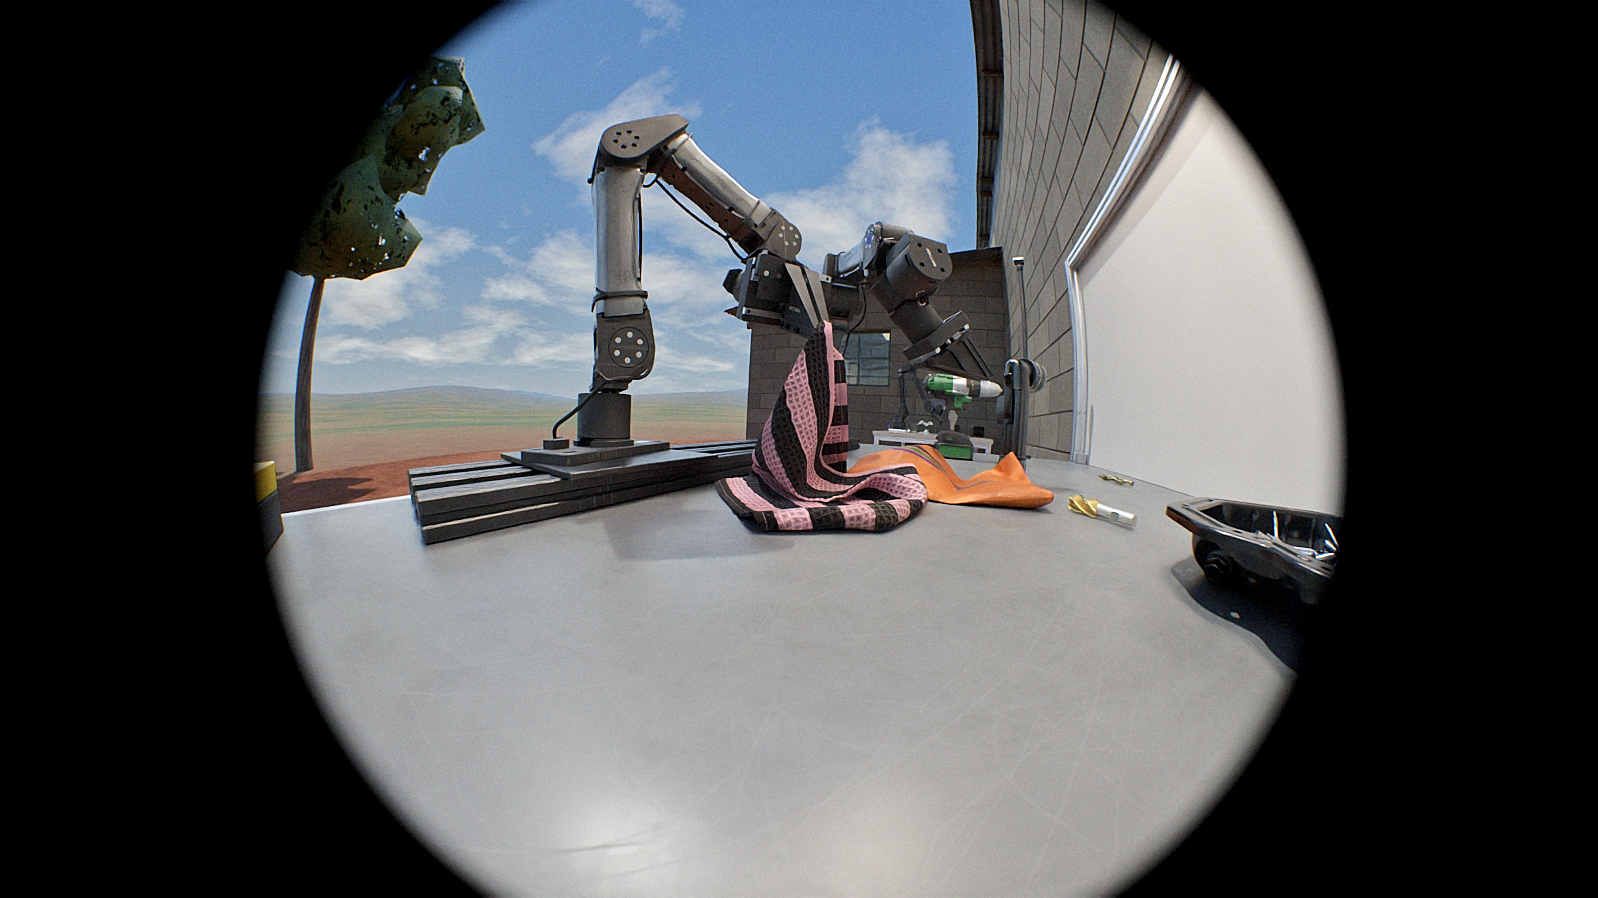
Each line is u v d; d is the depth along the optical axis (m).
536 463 0.246
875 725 0.073
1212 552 0.099
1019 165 1.492
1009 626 0.115
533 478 0.215
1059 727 0.058
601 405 0.307
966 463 0.762
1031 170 1.294
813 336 0.298
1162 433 0.471
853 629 0.122
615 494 0.273
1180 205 0.253
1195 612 0.082
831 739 0.068
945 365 0.419
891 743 0.066
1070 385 1.270
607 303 0.294
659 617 0.120
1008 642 0.104
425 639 0.061
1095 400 0.847
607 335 0.302
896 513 0.253
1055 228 1.183
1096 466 0.826
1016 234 2.059
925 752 0.061
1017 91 0.974
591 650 0.091
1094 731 0.051
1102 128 0.449
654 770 0.052
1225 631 0.058
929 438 2.221
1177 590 0.107
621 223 0.287
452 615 0.080
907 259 0.347
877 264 0.430
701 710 0.075
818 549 0.209
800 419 0.308
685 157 0.309
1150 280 0.447
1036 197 1.350
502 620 0.091
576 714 0.062
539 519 0.205
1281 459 0.135
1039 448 1.802
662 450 0.402
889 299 0.417
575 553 0.166
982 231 4.090
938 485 0.387
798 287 0.320
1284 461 0.129
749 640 0.112
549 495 0.217
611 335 0.297
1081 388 0.931
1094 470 0.729
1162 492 0.400
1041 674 0.082
